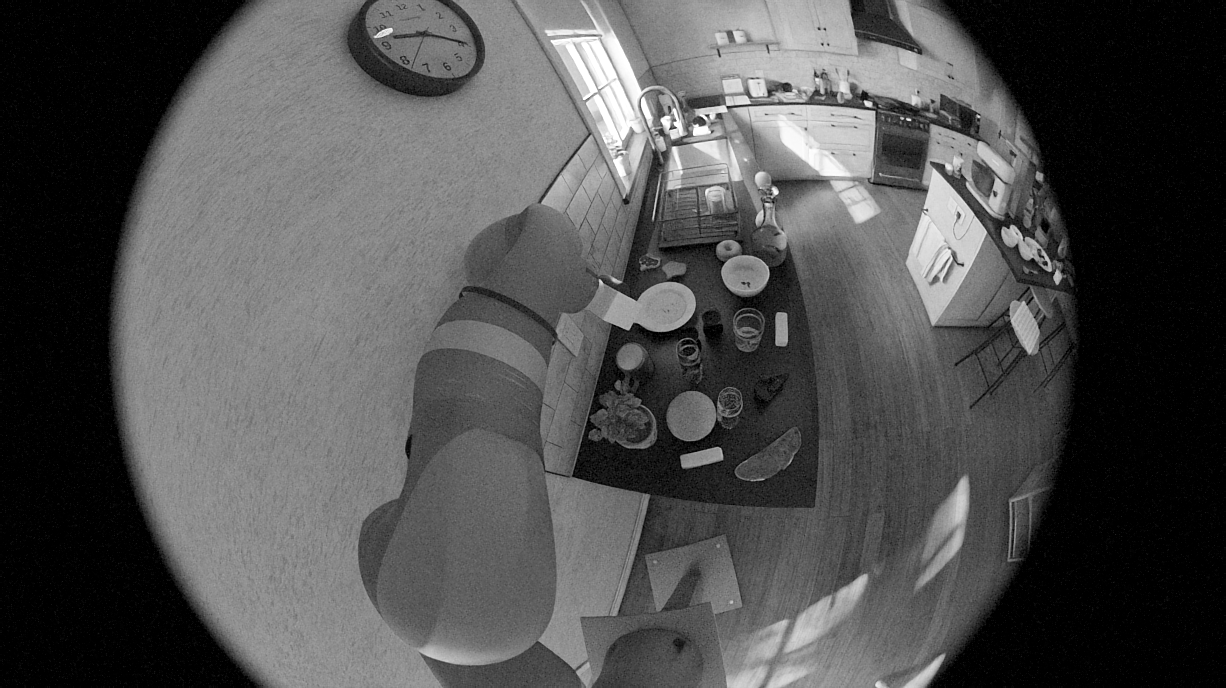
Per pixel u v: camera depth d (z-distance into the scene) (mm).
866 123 1208
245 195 110
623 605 1058
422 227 361
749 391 633
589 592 801
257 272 149
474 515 125
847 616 481
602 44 1198
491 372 216
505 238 337
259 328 157
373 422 293
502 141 491
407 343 349
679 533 1202
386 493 290
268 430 157
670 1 1251
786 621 657
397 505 132
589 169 820
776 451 518
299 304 206
